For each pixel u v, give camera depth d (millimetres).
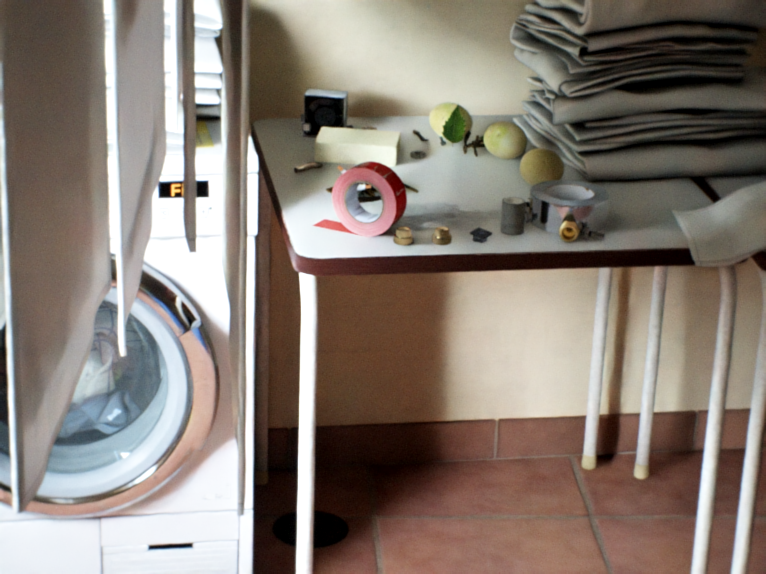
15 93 1451
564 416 3830
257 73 3456
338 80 3486
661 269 3609
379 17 3454
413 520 3588
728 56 3203
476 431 3801
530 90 3425
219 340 3021
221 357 3033
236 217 1695
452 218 2982
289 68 3462
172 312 2933
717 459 3070
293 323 3655
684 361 3830
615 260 2888
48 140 1632
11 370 1506
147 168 2407
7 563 3111
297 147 3299
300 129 3398
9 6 1417
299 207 3009
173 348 2959
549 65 3241
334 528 3546
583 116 3155
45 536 3104
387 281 3655
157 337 2962
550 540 3535
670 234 2953
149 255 2947
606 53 3148
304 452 2941
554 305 3734
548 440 3836
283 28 3432
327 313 3659
